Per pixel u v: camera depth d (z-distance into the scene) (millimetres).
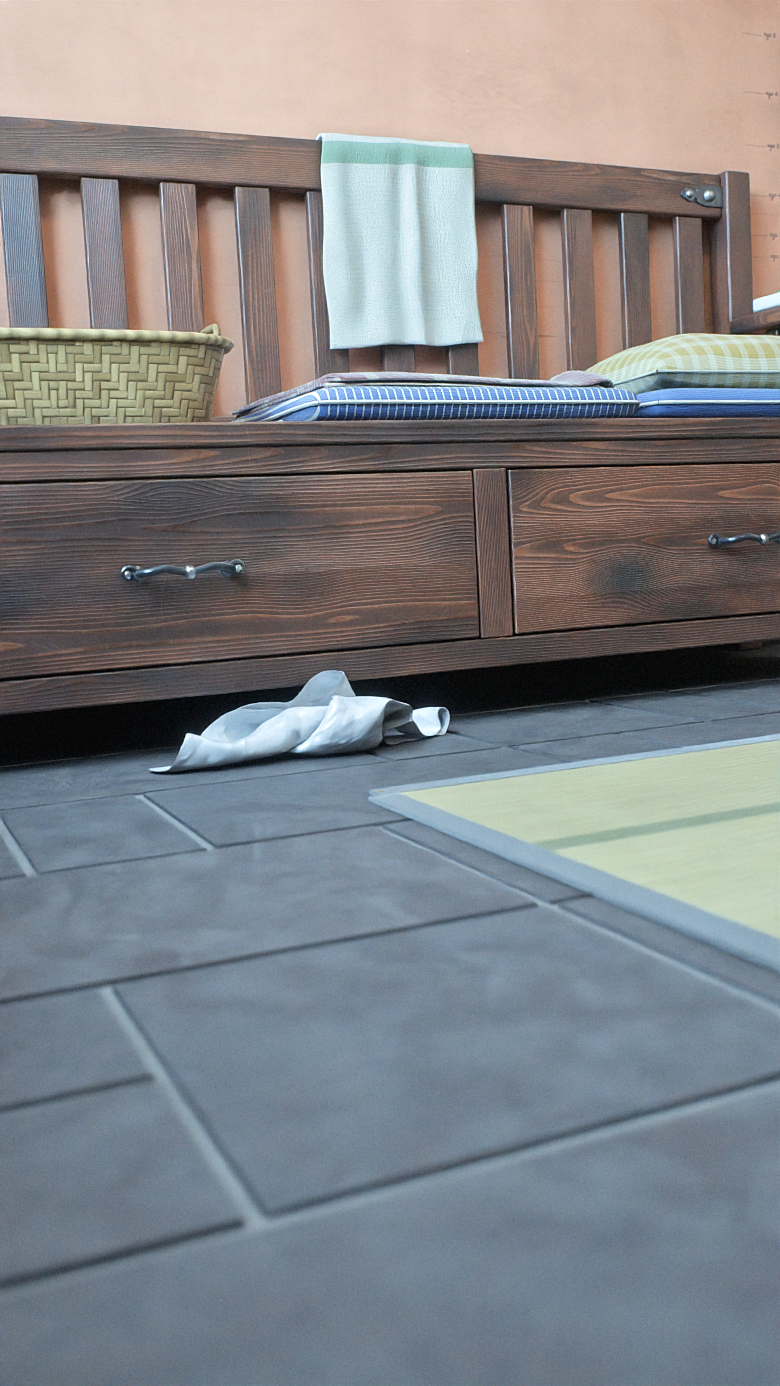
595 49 2387
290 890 919
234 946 793
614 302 2451
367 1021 655
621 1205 459
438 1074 584
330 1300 410
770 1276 408
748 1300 396
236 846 1068
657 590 1821
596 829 1041
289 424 1576
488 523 1704
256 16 2121
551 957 739
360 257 2163
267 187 2102
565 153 2380
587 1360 372
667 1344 377
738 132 2534
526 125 2342
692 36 2471
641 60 2429
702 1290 403
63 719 2028
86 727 1914
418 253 2190
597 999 667
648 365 2008
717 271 2497
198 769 1473
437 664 1692
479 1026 639
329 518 1610
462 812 1136
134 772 1476
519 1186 477
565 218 2334
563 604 1760
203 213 2116
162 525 1525
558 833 1034
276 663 1601
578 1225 447
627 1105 540
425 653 1683
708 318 2543
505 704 1914
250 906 883
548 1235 441
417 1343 385
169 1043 639
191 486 1535
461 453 1679
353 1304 407
